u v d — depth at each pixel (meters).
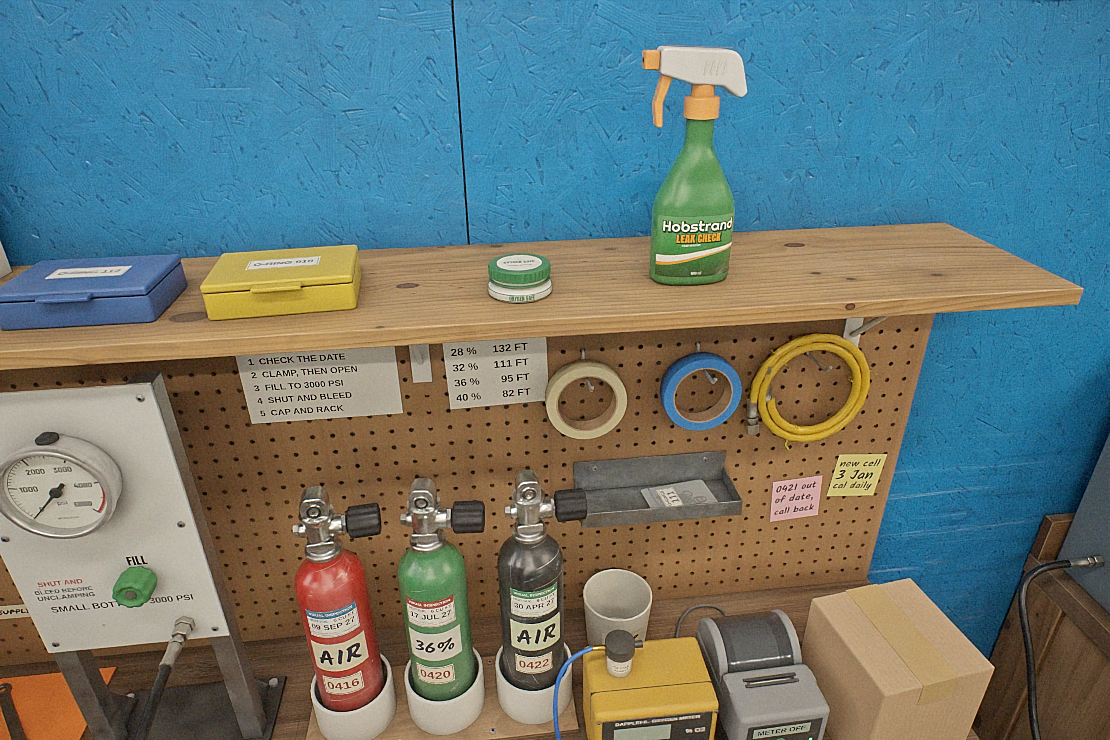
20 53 0.713
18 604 0.991
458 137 0.801
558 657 0.918
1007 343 1.022
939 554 1.207
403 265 0.792
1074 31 0.829
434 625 0.846
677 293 0.711
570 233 0.868
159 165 0.776
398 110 0.780
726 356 0.944
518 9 0.748
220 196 0.799
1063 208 0.933
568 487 1.012
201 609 0.812
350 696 0.886
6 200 0.774
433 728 0.919
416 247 0.847
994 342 1.018
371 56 0.752
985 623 1.306
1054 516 1.182
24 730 0.944
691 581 1.128
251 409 0.895
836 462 1.051
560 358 0.915
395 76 0.764
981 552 1.217
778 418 0.964
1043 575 1.197
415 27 0.745
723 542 1.097
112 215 0.795
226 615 0.831
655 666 0.880
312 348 0.644
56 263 0.701
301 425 0.914
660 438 0.992
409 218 0.836
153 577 0.771
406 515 0.815
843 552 1.139
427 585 0.820
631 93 0.801
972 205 0.915
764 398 0.948
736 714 0.836
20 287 0.644
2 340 0.629
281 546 0.999
